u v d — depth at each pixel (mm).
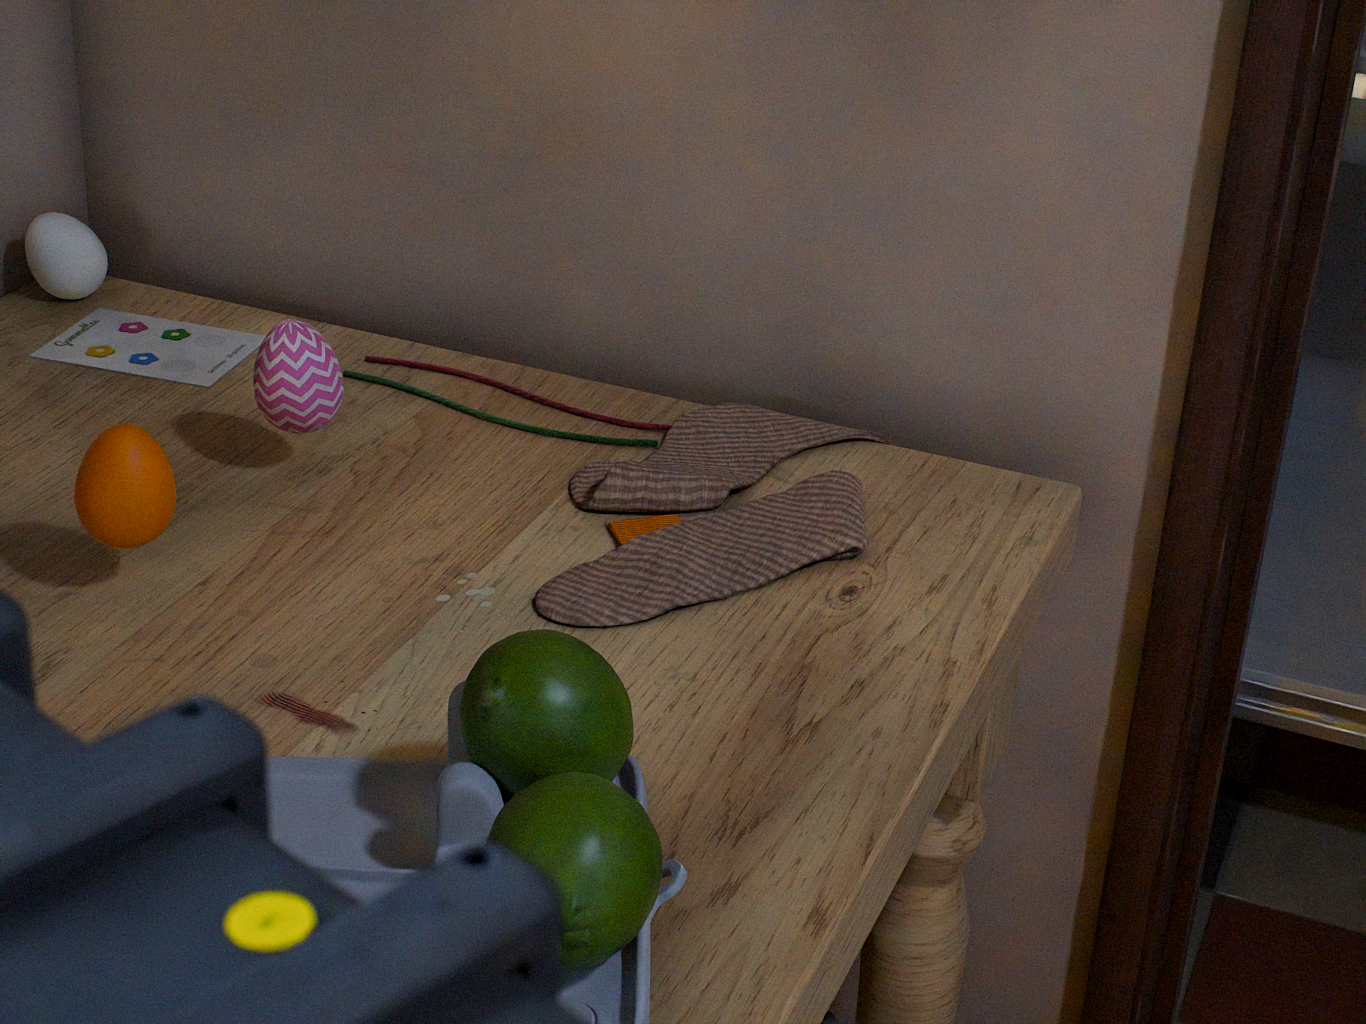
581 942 706
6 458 1097
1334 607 2084
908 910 1192
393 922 197
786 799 865
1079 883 1273
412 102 1231
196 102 1288
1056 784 1251
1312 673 1973
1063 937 1293
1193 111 1062
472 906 200
